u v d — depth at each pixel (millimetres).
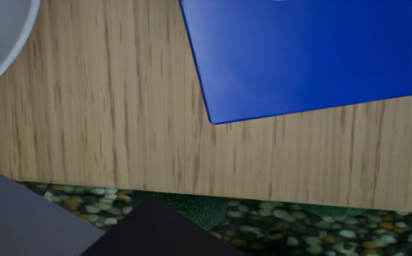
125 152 373
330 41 293
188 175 373
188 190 375
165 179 374
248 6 293
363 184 364
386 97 297
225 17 295
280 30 294
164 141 369
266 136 363
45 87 367
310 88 299
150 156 372
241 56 298
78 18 356
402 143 357
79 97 367
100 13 354
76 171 378
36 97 369
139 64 359
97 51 360
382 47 292
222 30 296
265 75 300
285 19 293
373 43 292
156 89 362
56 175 380
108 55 360
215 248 53
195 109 363
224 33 297
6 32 345
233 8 293
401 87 295
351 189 366
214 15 295
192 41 299
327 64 296
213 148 367
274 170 367
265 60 298
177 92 361
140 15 353
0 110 373
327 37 293
